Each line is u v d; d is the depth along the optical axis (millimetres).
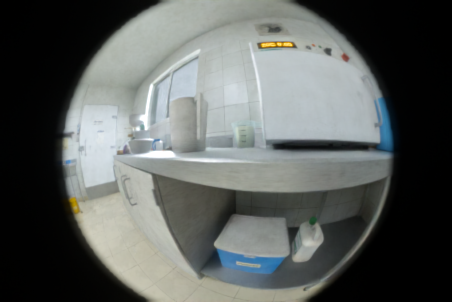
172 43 811
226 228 439
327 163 76
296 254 292
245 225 454
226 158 128
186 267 285
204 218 417
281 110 202
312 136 179
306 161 88
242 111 726
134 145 453
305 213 586
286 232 343
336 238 257
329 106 147
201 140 325
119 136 1527
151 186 228
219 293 212
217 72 767
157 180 238
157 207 233
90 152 729
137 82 1441
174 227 259
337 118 141
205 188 441
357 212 296
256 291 207
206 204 441
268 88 205
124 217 762
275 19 364
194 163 144
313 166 84
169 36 636
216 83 783
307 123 180
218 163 128
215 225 502
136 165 261
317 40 272
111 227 449
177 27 511
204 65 814
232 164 121
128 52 492
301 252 269
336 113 140
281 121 205
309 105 171
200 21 506
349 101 109
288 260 310
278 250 256
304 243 274
